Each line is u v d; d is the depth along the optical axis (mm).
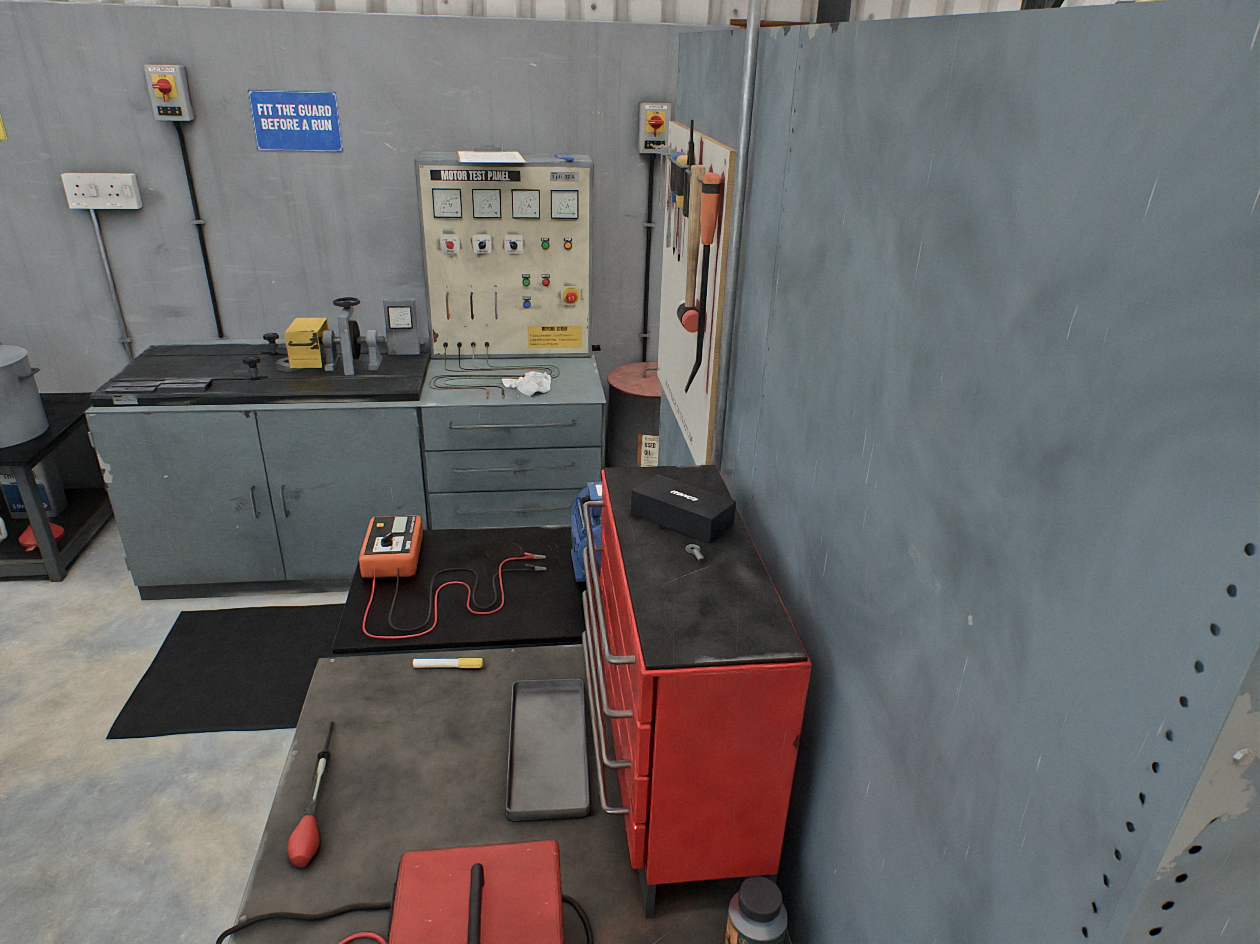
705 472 1404
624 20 3045
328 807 1311
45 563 2984
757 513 1355
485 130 3096
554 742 1443
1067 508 577
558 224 2938
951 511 738
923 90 761
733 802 1073
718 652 985
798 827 1190
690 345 1772
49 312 3206
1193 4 456
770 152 1228
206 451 2700
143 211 3084
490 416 2758
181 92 2868
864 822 951
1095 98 536
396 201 3172
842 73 949
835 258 987
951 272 723
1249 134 424
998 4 3135
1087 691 561
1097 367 542
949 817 754
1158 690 497
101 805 2157
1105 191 530
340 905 1164
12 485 3148
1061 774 591
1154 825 502
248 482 2765
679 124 1858
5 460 2770
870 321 893
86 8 2783
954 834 746
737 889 1203
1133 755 519
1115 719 534
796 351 1137
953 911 751
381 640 1680
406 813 1305
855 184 921
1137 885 517
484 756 1414
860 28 896
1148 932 535
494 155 2908
